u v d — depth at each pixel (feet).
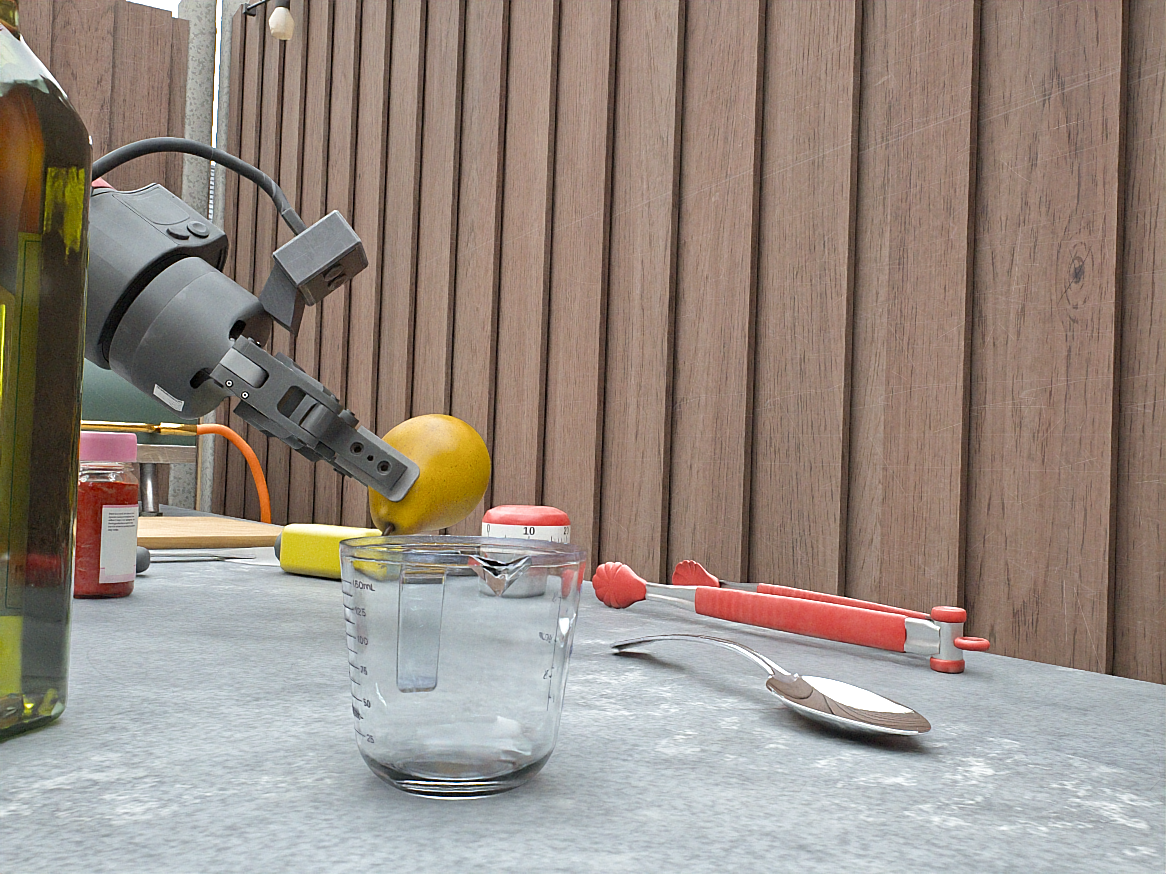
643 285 3.244
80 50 6.200
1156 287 2.034
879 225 2.561
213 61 6.636
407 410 4.445
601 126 3.429
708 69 3.063
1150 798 1.037
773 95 2.865
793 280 2.765
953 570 2.330
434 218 4.336
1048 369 2.188
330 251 1.838
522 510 2.396
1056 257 2.183
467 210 4.142
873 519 2.539
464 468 1.801
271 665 1.537
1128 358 2.077
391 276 4.641
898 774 1.089
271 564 2.895
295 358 5.518
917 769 1.111
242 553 3.045
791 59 2.808
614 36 3.419
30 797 0.923
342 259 1.851
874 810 0.970
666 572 3.139
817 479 2.658
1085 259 2.126
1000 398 2.286
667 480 3.126
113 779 0.981
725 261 2.957
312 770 1.031
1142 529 2.039
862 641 1.780
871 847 0.873
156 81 6.442
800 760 1.129
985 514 2.307
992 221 2.323
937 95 2.424
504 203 3.942
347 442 1.705
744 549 2.855
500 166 3.939
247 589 2.385
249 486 5.962
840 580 2.589
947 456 2.357
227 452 6.318
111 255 1.742
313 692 1.371
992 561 2.286
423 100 4.497
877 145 2.578
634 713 1.318
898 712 1.269
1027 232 2.245
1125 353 2.083
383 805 0.935
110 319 1.756
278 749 1.100
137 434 4.554
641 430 3.220
